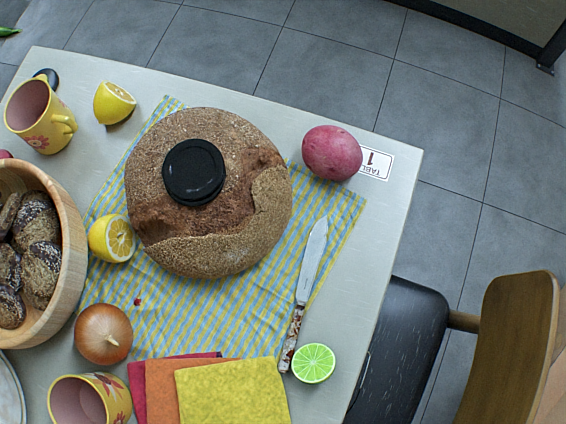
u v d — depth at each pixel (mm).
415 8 1558
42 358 562
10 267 529
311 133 585
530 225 1372
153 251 546
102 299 585
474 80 1499
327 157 573
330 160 574
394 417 811
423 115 1461
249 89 1480
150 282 591
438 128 1450
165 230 554
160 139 556
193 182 526
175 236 542
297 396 558
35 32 1565
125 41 1535
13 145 642
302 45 1524
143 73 670
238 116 593
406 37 1538
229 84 1485
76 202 619
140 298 586
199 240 531
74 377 487
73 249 502
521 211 1383
